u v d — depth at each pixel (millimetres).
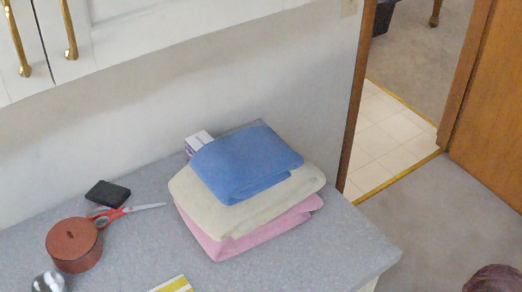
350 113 1779
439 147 2750
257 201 1062
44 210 1205
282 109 1551
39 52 628
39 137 1074
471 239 2240
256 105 1466
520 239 2229
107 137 1200
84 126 1137
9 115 992
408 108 3029
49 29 618
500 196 2420
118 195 1204
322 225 1172
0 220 1132
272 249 1117
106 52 696
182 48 1180
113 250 1103
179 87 1248
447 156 2692
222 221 1029
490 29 2095
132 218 1179
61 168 1165
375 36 3725
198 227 1109
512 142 2229
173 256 1097
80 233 1066
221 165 1052
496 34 2076
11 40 591
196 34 777
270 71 1415
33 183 1136
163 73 1191
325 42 1483
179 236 1141
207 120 1380
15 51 604
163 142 1328
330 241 1135
